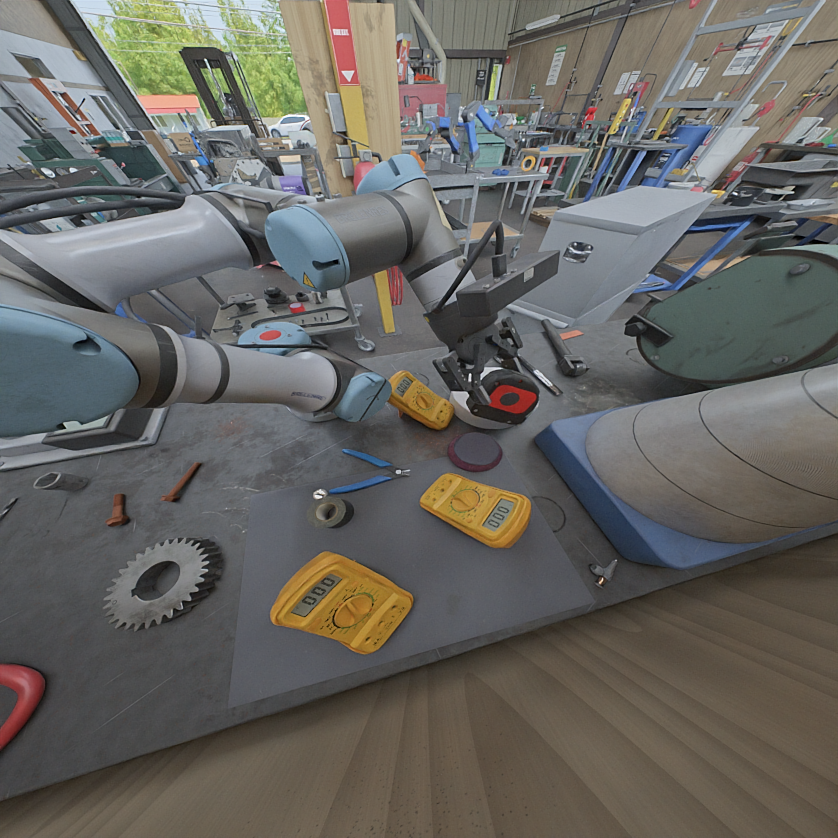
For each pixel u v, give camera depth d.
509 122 7.341
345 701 0.270
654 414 0.293
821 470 0.186
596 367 0.563
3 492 0.396
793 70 3.278
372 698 0.264
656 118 4.637
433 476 0.401
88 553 0.340
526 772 0.156
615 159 3.570
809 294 0.297
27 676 0.258
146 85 37.854
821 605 0.238
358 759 0.194
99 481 0.406
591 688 0.208
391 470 0.402
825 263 0.281
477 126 4.683
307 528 0.354
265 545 0.341
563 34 5.635
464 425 0.466
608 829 0.121
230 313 1.788
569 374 0.550
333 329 1.658
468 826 0.136
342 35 0.814
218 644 0.280
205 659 0.273
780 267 0.310
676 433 0.258
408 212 0.196
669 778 0.135
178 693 0.257
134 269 0.176
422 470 0.408
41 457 0.423
